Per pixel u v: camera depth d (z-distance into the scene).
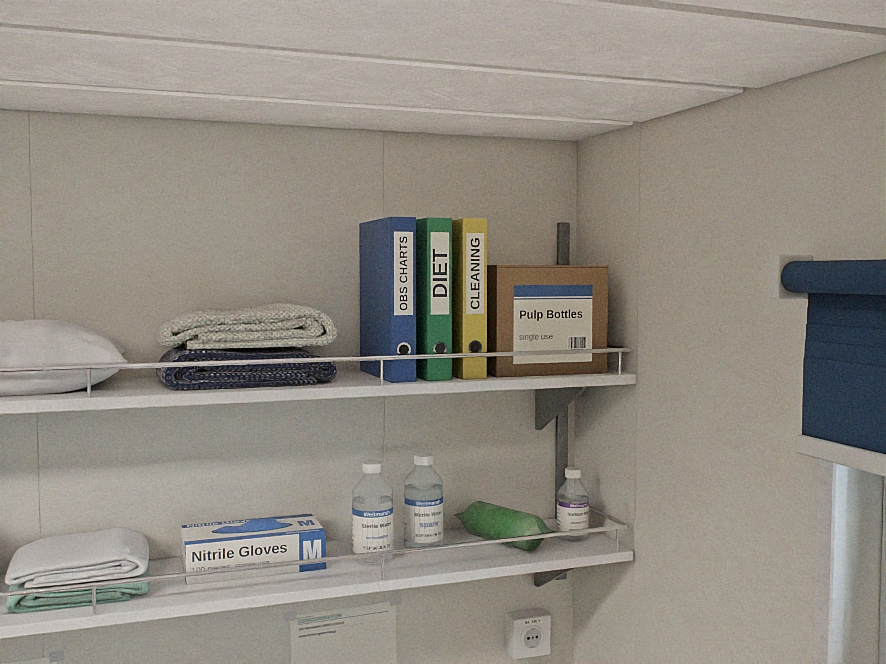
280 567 1.521
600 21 0.964
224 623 1.654
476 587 1.823
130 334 1.569
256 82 1.270
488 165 1.779
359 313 1.707
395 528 1.757
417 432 1.761
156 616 1.368
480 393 1.801
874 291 1.052
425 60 1.169
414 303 1.508
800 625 1.257
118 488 1.577
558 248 1.832
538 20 0.960
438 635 1.801
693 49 1.083
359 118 1.563
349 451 1.716
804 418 1.208
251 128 1.619
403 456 1.754
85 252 1.536
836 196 1.177
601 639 1.790
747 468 1.358
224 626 1.654
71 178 1.522
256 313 1.438
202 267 1.604
